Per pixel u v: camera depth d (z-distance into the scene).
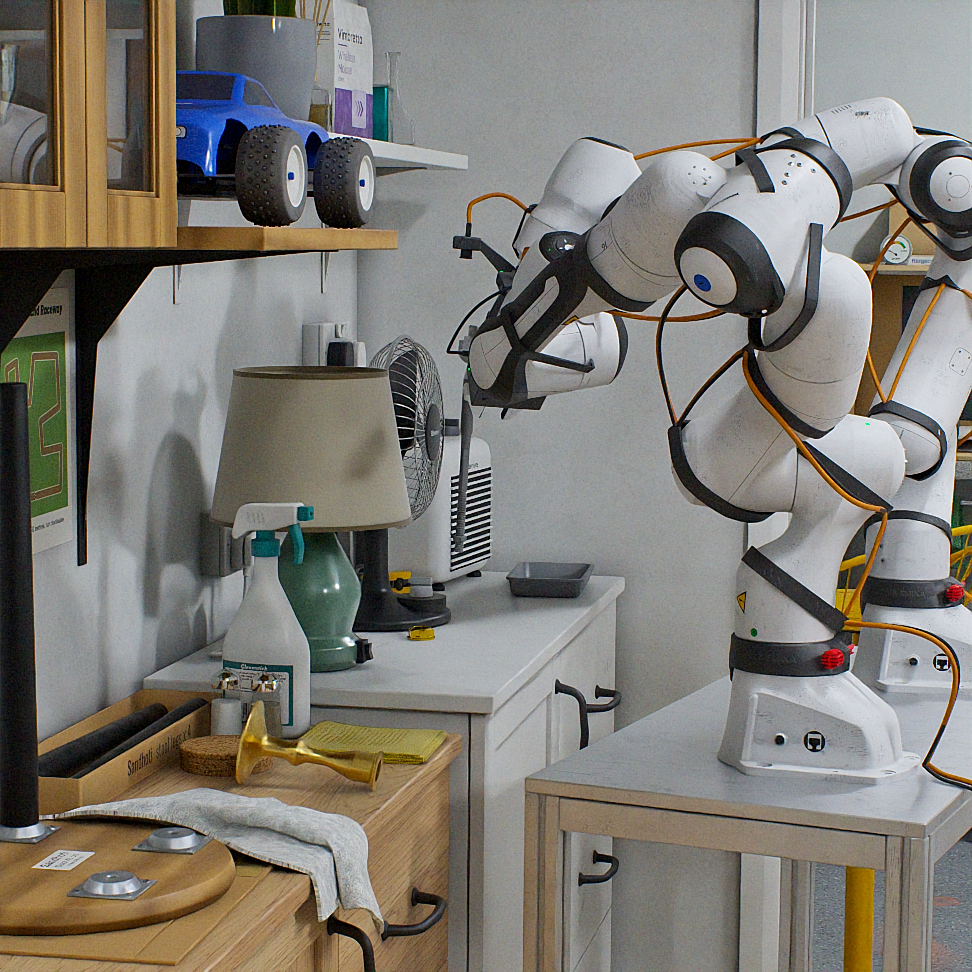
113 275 2.586
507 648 3.016
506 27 3.647
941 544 3.012
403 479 2.848
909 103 5.670
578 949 3.418
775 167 2.319
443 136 3.686
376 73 3.698
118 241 2.009
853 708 2.505
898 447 2.530
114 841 2.083
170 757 2.520
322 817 2.210
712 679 3.683
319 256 3.526
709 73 3.587
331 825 2.188
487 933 2.768
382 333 3.740
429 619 3.161
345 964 2.255
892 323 5.545
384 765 2.516
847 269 2.326
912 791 2.443
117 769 2.365
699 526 3.663
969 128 5.646
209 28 2.801
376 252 3.728
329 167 2.478
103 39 1.960
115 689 2.747
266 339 3.280
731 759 2.555
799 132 2.918
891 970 2.336
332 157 2.481
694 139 3.603
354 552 3.777
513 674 2.836
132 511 2.784
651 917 3.744
